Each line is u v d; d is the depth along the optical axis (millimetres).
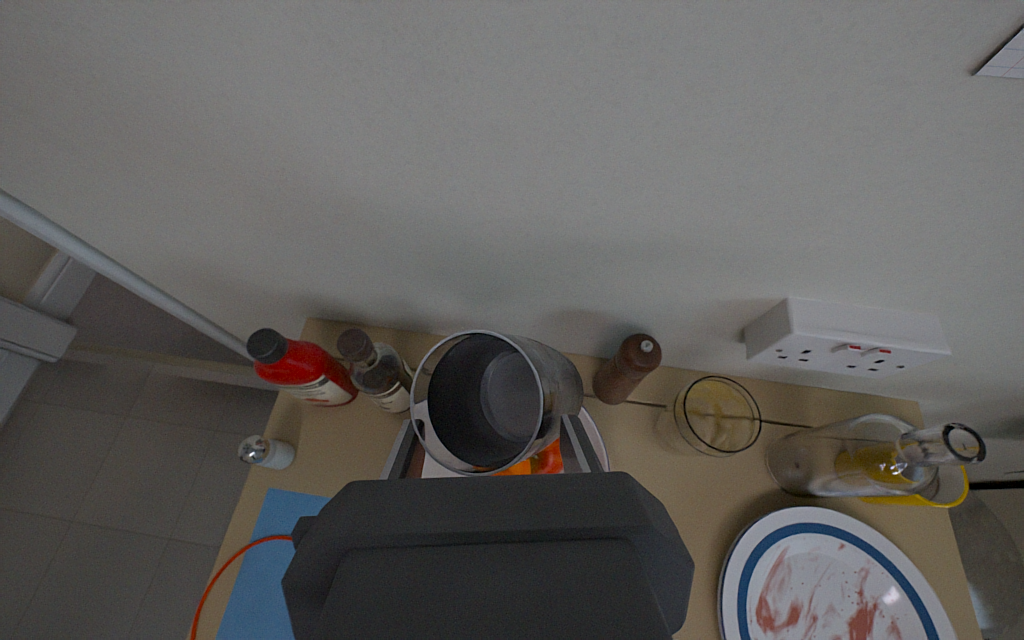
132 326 1482
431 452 183
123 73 287
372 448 587
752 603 488
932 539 537
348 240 442
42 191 445
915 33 196
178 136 336
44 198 458
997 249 314
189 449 1304
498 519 119
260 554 532
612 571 106
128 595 1142
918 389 574
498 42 229
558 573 105
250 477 571
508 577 105
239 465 1284
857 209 299
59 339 1421
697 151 274
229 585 518
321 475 572
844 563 512
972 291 364
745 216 322
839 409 607
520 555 111
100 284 1555
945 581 517
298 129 310
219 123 316
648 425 599
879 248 332
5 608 1131
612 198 326
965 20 189
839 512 550
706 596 512
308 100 284
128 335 1468
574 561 109
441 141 299
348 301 594
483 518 119
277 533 542
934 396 588
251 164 354
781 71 221
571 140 282
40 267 1406
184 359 1427
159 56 270
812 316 406
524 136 284
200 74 278
